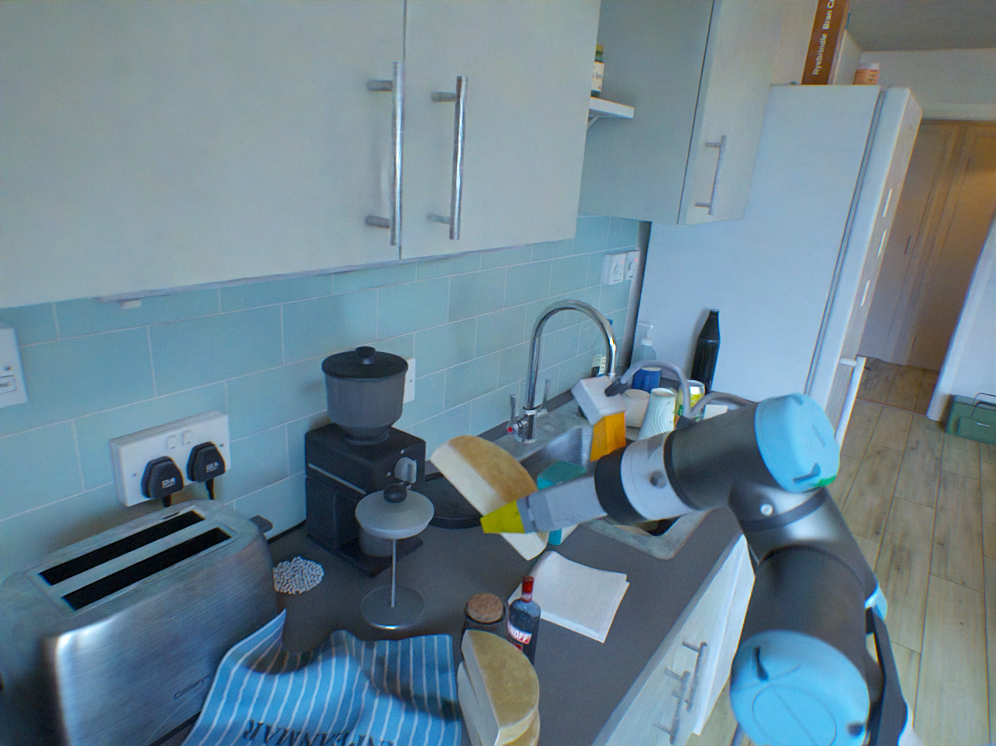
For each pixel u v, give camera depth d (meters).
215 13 0.474
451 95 0.660
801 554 0.385
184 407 0.872
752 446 0.398
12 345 0.659
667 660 1.155
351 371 0.909
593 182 1.505
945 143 5.210
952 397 4.358
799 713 0.302
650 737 1.207
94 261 0.449
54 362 0.726
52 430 0.743
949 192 5.261
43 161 0.410
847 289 1.678
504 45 0.752
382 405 1.115
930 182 5.334
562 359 1.764
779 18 1.577
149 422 0.836
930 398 4.886
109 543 0.713
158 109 0.458
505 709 0.668
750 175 1.714
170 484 0.819
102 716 0.622
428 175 0.702
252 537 0.744
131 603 0.627
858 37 3.806
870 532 2.947
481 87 0.737
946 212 5.303
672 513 0.465
